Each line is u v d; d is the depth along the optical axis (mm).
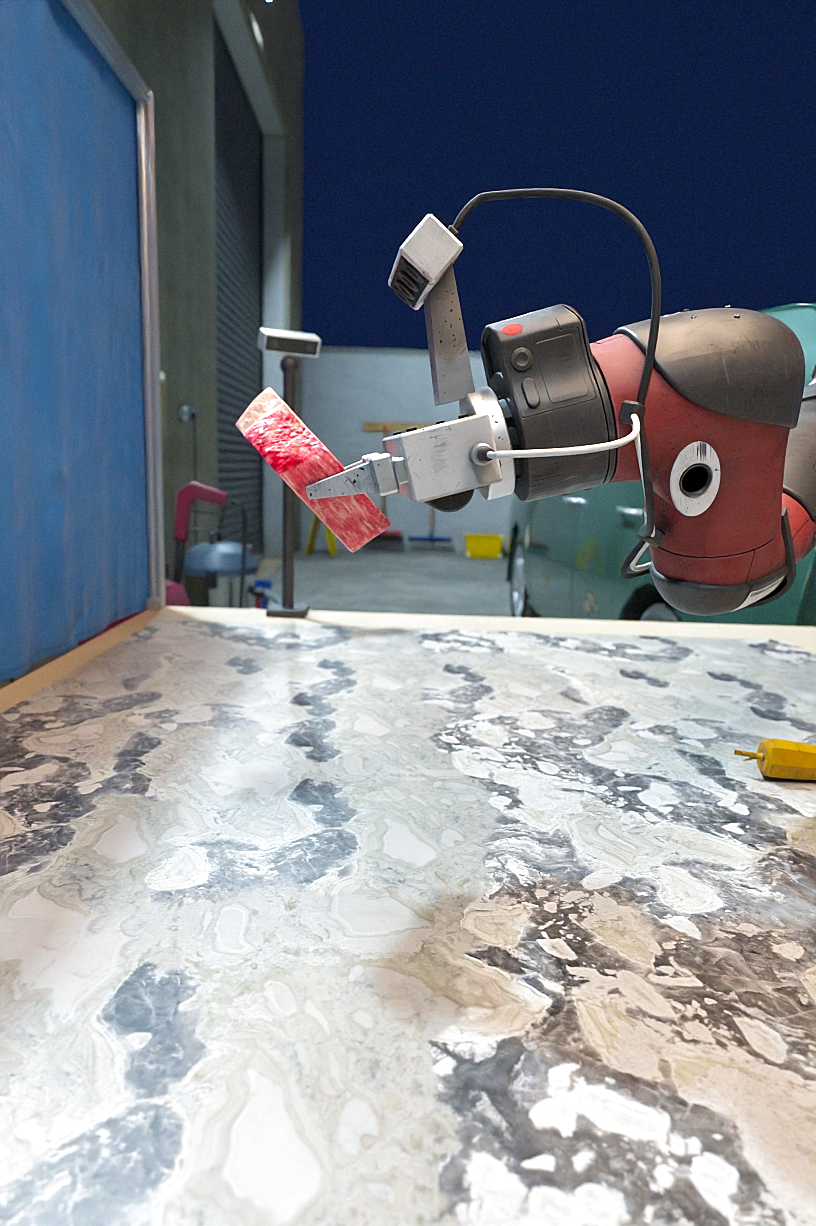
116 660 957
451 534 9378
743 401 450
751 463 476
